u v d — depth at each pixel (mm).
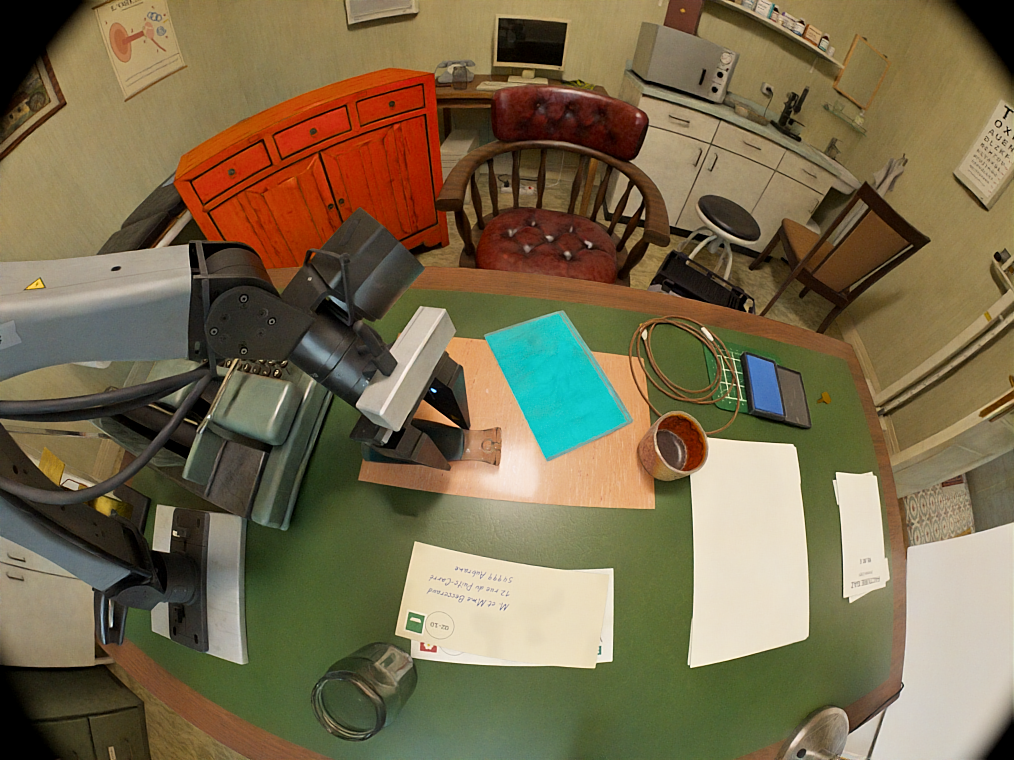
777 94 1172
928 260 891
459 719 254
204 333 139
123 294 85
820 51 714
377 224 199
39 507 64
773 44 892
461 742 240
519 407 425
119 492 293
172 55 565
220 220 772
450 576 328
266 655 256
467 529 355
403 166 1152
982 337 595
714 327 516
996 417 336
